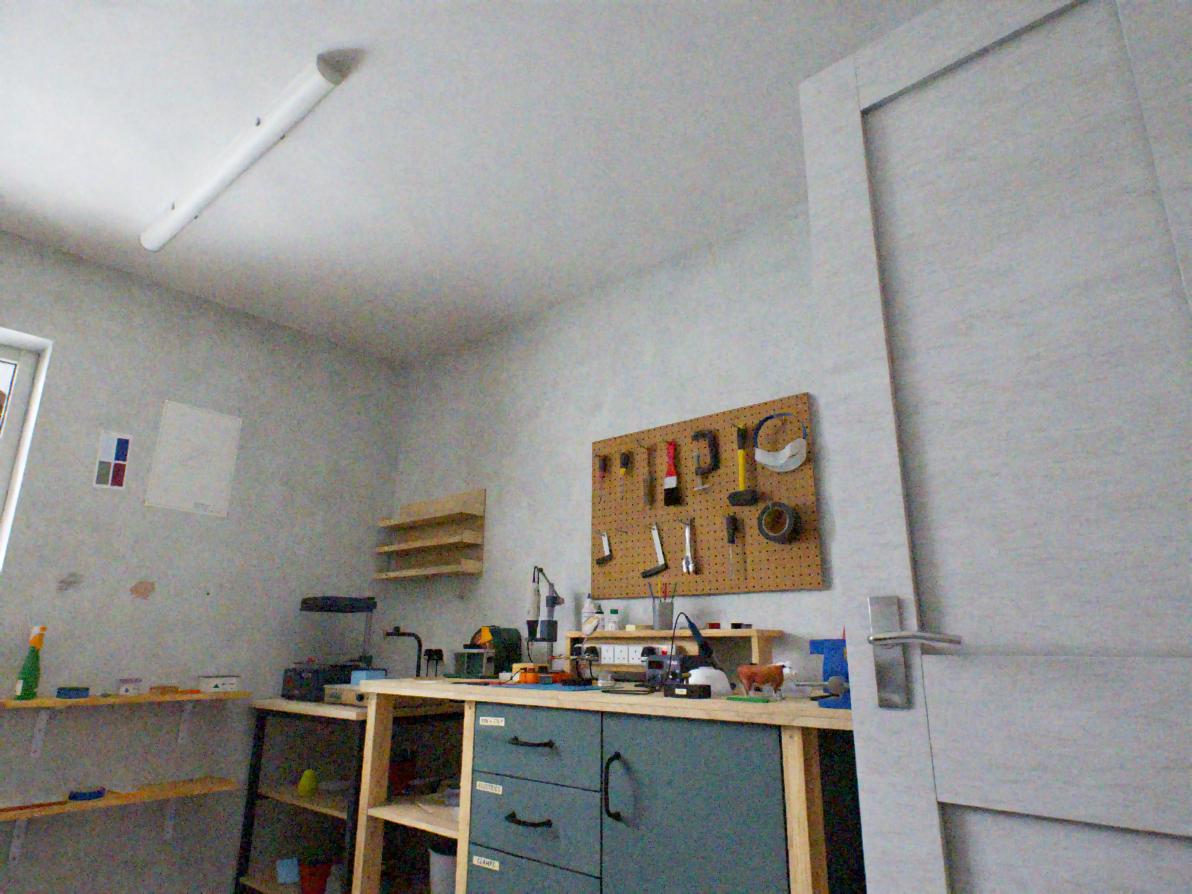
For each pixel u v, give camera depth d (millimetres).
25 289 2523
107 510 2595
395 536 3448
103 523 2579
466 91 1867
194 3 1615
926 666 960
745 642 2137
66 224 2468
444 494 3263
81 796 2278
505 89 1859
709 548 2261
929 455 1026
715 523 2265
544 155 2108
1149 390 861
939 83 1130
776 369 2262
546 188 2260
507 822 1850
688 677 1609
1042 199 989
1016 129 1033
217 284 2874
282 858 2842
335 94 1879
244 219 2434
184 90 1869
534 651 2692
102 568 2553
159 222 2401
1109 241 922
